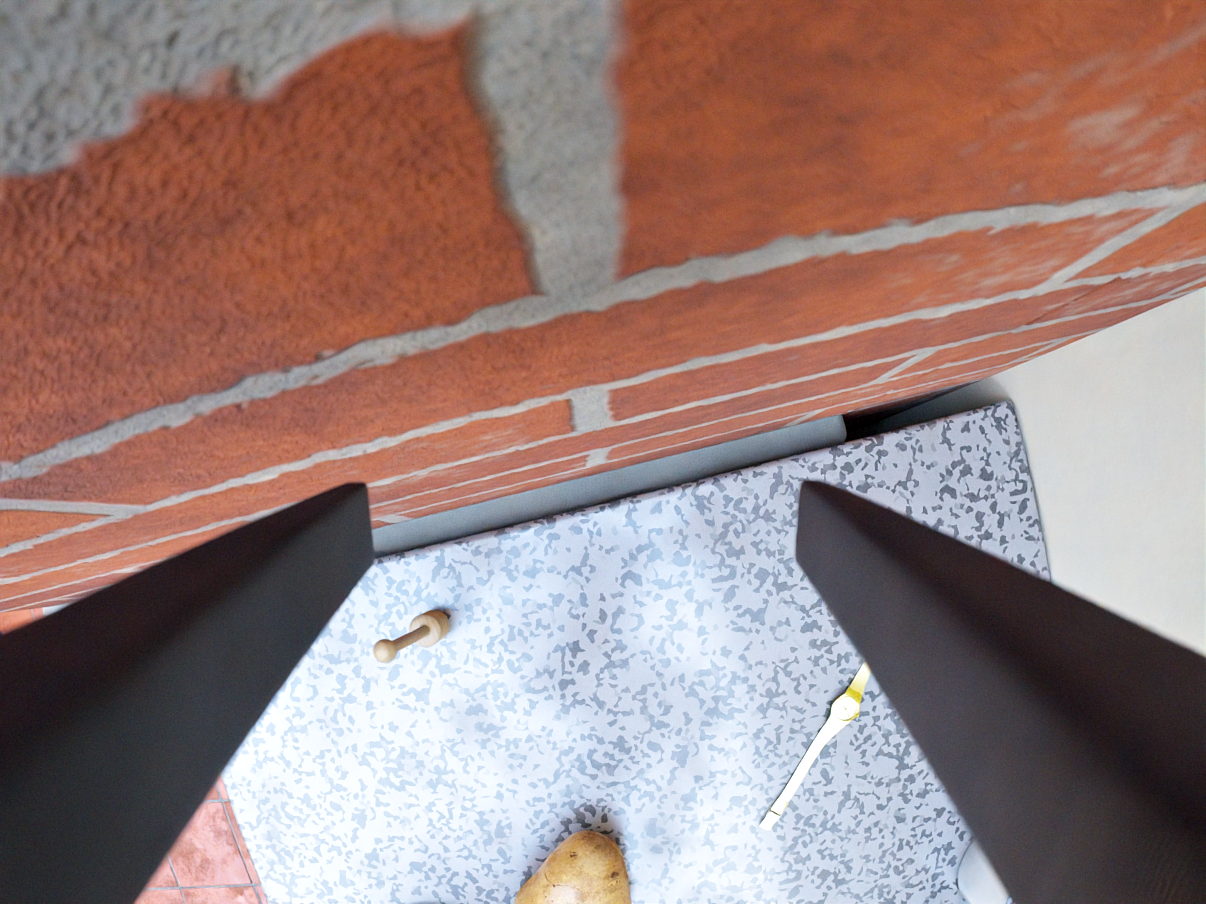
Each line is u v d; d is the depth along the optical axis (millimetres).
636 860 441
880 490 457
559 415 212
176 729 55
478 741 447
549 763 446
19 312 58
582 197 74
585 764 446
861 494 457
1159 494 325
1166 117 75
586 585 454
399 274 82
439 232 74
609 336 136
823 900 437
